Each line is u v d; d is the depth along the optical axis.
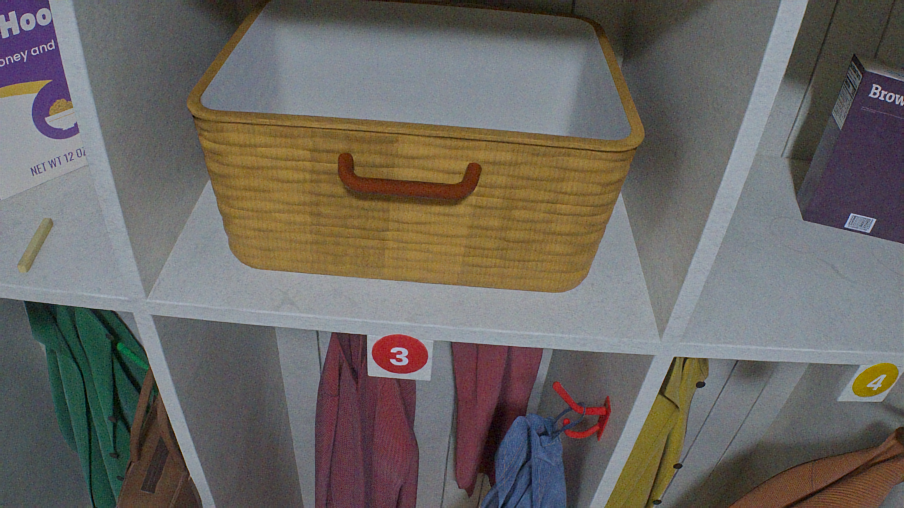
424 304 0.603
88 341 1.021
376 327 0.588
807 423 1.091
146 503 0.721
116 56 0.482
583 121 0.689
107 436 1.120
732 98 0.463
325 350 1.135
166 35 0.571
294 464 1.345
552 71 0.743
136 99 0.527
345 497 1.197
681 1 0.579
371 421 1.103
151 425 0.801
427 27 0.720
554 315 0.602
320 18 0.718
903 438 0.785
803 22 0.733
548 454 0.764
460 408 1.110
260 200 0.559
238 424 0.911
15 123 0.646
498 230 0.569
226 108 0.584
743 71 0.445
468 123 0.785
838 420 0.996
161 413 0.709
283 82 0.752
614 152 0.510
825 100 0.796
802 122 0.818
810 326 0.610
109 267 0.610
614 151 0.509
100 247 0.631
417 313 0.594
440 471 1.357
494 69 0.745
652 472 1.110
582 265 0.599
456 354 1.020
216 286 0.602
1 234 0.635
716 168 0.487
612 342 0.587
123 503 0.715
